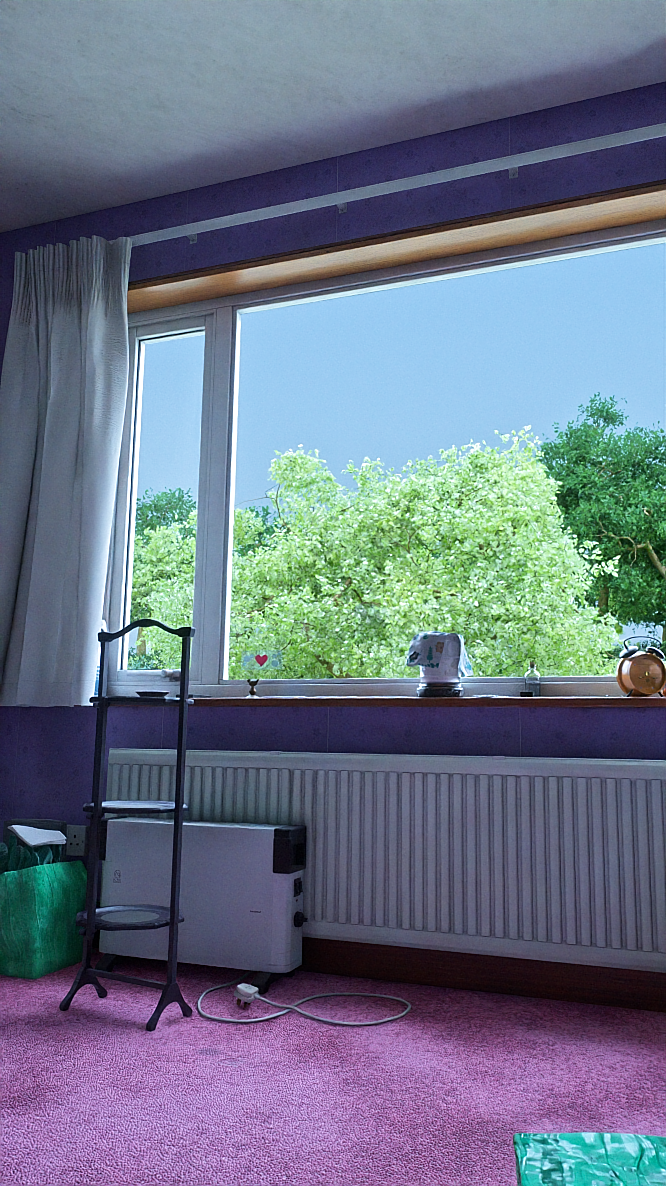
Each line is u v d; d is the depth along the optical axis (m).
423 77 2.409
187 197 2.918
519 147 2.530
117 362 2.814
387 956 2.280
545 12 2.189
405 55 2.333
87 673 2.579
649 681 2.205
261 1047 1.776
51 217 3.089
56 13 2.214
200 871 2.288
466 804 2.191
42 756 2.765
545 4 2.165
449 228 2.553
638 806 2.050
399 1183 1.239
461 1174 1.266
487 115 2.552
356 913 2.240
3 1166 1.272
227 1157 1.310
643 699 2.144
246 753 2.422
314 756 2.349
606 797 2.081
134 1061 1.688
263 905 2.214
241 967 2.208
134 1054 1.724
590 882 2.066
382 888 2.227
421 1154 1.326
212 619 2.781
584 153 2.458
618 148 2.426
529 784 2.146
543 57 2.333
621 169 2.414
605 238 2.533
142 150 2.728
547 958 2.070
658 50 2.303
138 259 2.948
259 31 2.261
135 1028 1.881
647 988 2.059
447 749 2.326
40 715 2.793
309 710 2.479
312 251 2.703
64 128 2.634
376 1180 1.246
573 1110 1.494
